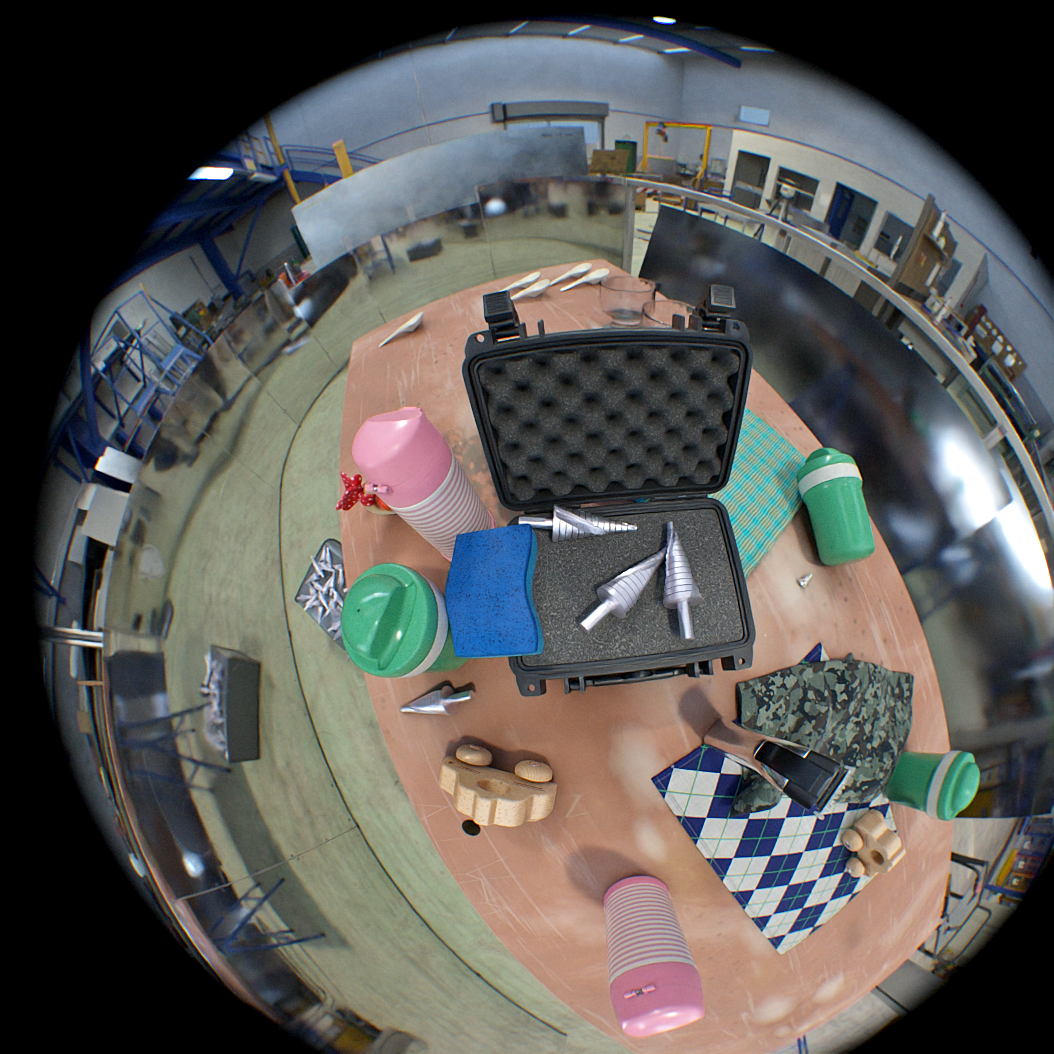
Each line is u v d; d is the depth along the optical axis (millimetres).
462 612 227
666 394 205
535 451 233
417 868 825
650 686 299
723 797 254
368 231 1339
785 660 300
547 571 265
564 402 205
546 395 199
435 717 291
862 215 1828
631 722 288
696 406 209
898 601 311
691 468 252
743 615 243
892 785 210
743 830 238
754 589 327
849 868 180
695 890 217
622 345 177
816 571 331
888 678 275
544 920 208
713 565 259
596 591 257
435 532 258
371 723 1040
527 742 284
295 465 1514
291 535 1339
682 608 229
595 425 219
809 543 342
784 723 266
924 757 188
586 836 249
